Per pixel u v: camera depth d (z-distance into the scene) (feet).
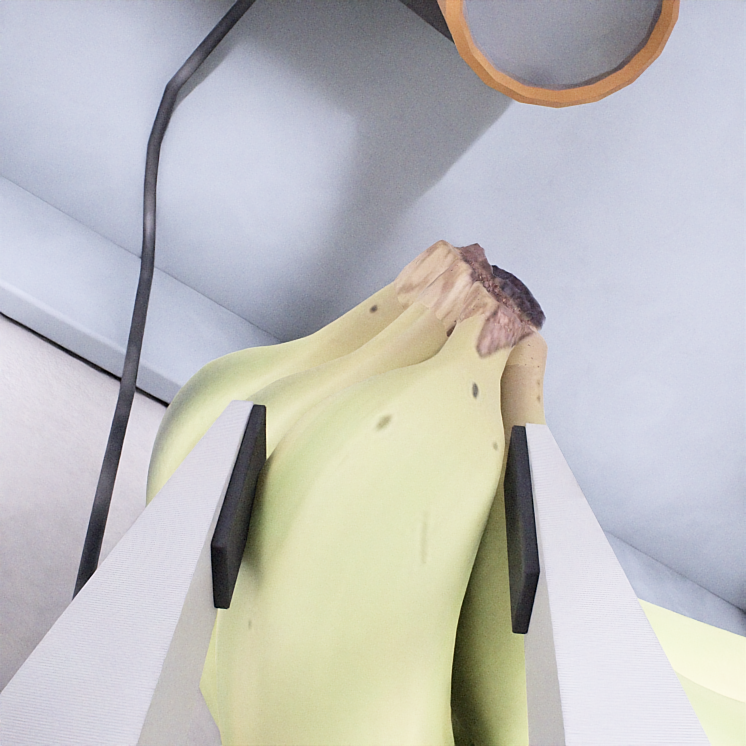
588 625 0.353
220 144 1.183
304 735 0.426
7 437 0.981
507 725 0.518
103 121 1.151
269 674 0.424
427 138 1.199
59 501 0.973
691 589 1.730
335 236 1.274
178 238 1.258
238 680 0.437
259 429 0.469
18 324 1.105
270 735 0.429
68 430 1.049
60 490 0.984
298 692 0.423
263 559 0.433
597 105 1.186
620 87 0.574
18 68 1.099
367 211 1.255
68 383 1.099
